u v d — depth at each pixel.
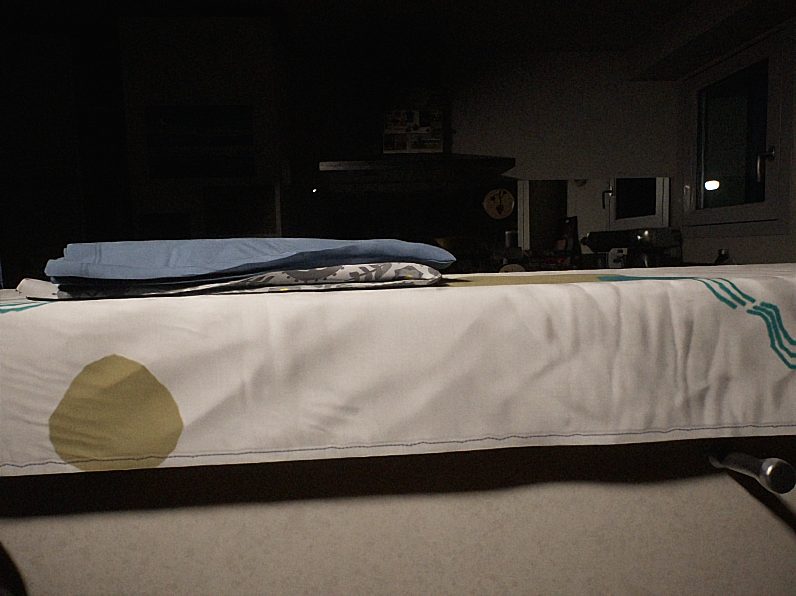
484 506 0.404
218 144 2.190
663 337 0.370
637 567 0.417
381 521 0.399
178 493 0.387
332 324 0.353
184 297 0.358
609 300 0.366
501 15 2.377
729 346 0.374
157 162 2.180
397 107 2.541
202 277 0.380
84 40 2.515
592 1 2.266
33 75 2.274
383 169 2.350
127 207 2.221
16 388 0.342
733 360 0.376
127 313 0.346
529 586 0.412
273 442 0.358
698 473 0.414
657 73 2.770
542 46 2.763
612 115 2.899
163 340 0.346
